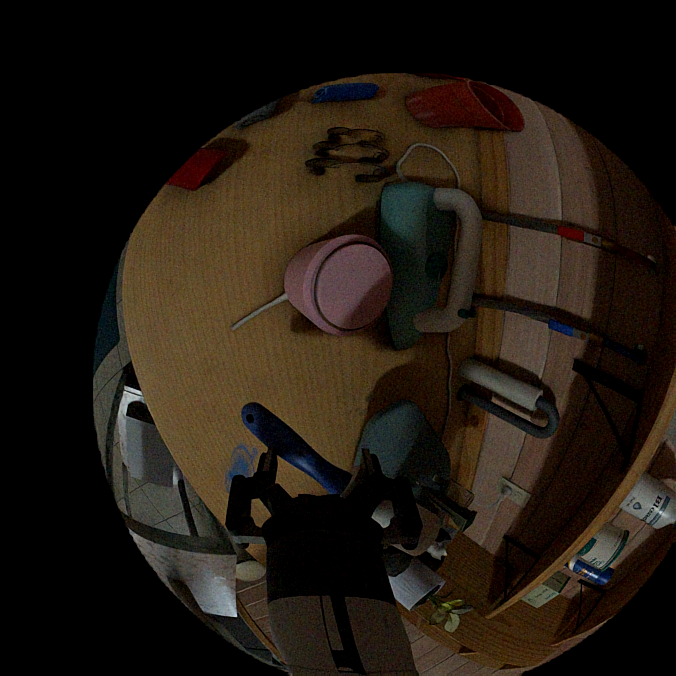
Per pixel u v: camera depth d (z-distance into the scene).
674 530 0.263
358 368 0.467
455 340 0.619
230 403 0.331
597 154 0.226
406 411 0.457
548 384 0.582
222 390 0.317
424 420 0.503
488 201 0.485
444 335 0.586
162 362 0.239
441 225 0.359
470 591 0.838
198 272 0.236
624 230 0.304
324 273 0.254
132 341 0.191
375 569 0.128
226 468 0.355
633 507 0.328
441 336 0.580
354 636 0.077
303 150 0.240
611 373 0.449
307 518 0.162
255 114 0.109
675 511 0.234
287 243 0.302
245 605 1.033
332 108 0.211
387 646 0.078
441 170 0.397
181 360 0.260
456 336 0.616
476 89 0.197
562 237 0.424
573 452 0.579
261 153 0.204
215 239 0.232
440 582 0.652
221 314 0.281
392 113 0.272
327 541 0.129
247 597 1.099
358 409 0.503
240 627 1.364
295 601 0.090
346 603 0.095
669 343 0.216
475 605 0.778
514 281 0.551
